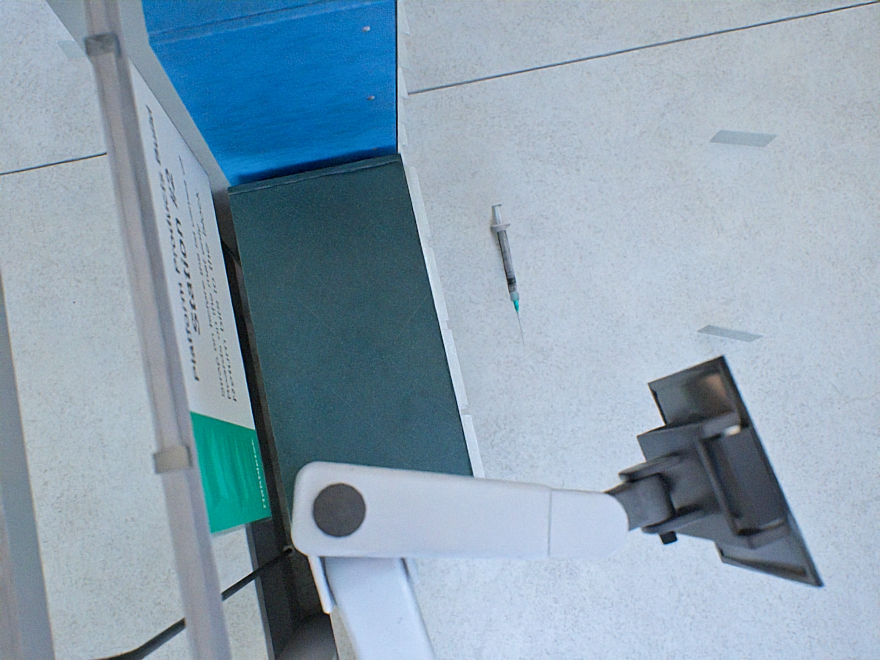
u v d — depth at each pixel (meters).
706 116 0.993
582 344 0.945
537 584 0.900
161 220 0.482
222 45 0.523
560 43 1.006
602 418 0.931
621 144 0.986
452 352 0.715
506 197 0.973
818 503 0.919
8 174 0.969
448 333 0.718
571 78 0.999
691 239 0.967
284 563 1.162
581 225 0.968
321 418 0.692
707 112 0.994
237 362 0.634
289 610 1.127
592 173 0.979
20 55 0.993
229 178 0.734
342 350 0.701
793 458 0.927
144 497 0.909
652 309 0.953
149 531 0.904
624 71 1.001
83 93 0.987
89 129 0.979
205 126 0.626
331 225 0.719
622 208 0.973
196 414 0.466
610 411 0.933
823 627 0.897
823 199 0.978
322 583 0.463
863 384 0.942
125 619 0.888
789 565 0.408
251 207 0.721
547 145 0.984
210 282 0.594
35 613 0.377
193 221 0.579
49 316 0.941
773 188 0.979
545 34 1.008
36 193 0.965
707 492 0.414
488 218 0.968
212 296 0.590
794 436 0.931
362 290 0.710
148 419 0.924
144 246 0.389
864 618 0.899
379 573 0.468
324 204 0.722
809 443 0.930
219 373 0.556
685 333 0.949
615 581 0.902
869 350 0.949
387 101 0.651
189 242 0.549
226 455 0.523
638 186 0.977
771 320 0.953
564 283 0.956
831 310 0.956
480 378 0.937
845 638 0.895
